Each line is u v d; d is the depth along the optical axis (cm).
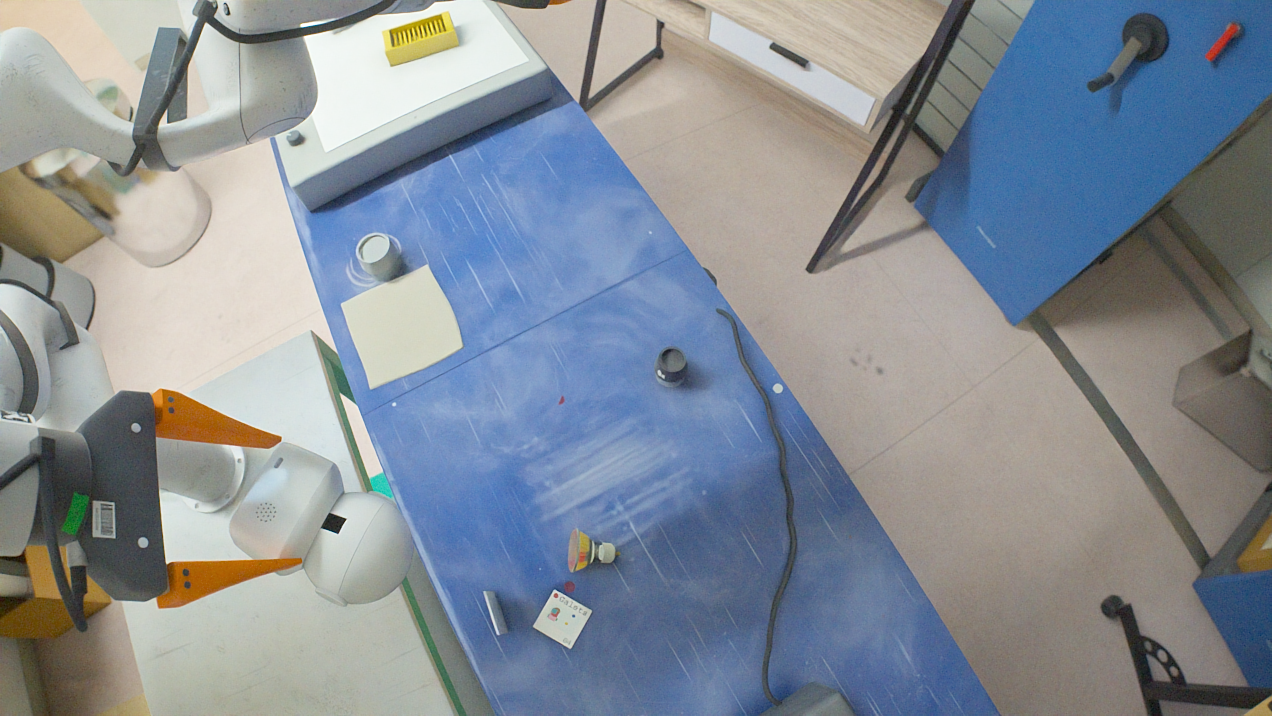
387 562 40.9
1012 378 166.9
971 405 164.4
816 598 65.2
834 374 170.4
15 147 28.3
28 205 175.0
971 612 141.3
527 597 66.8
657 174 201.5
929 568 147.0
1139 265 180.9
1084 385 164.0
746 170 201.0
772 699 58.0
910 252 185.8
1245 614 116.8
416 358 79.4
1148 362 166.1
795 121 201.7
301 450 41.7
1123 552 143.3
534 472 72.8
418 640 70.5
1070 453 156.4
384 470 73.5
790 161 202.0
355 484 78.9
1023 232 150.0
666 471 72.1
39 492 23.2
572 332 80.0
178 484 69.2
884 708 59.6
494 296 82.7
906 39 127.4
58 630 141.7
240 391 85.2
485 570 68.2
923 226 189.7
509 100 92.6
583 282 82.9
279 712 66.7
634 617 65.5
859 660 62.0
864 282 182.0
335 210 90.3
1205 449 152.8
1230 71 80.1
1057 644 135.4
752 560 67.4
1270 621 109.1
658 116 212.4
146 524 28.7
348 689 68.1
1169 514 145.8
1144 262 181.3
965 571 145.8
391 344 80.4
